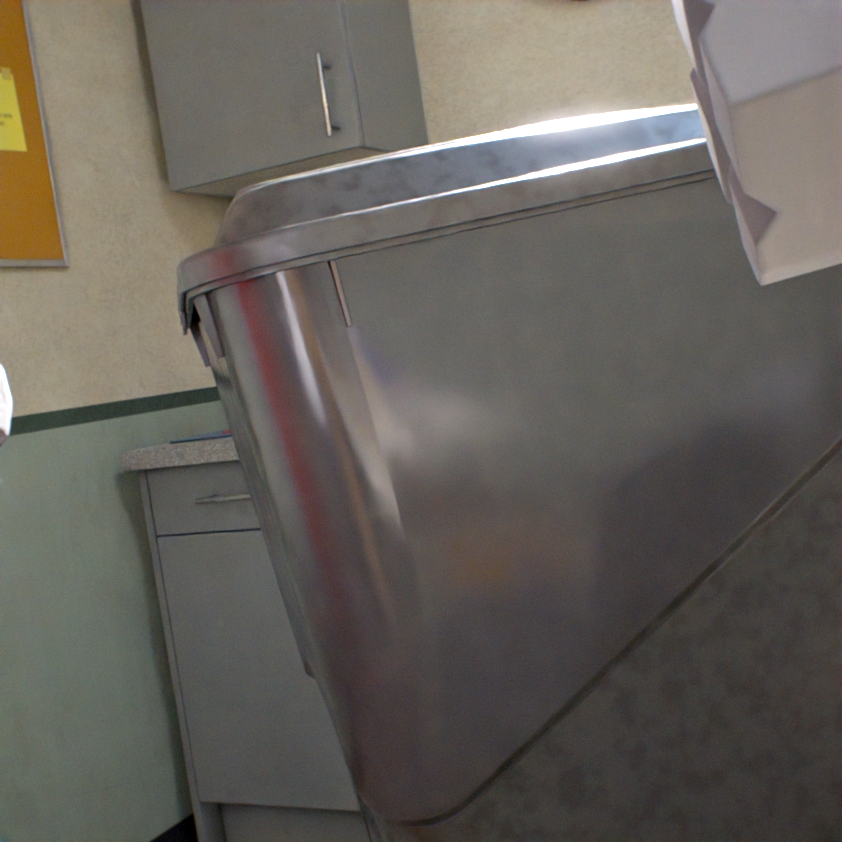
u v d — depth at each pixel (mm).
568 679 930
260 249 838
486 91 2622
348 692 932
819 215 69
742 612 972
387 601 896
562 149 912
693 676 968
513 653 918
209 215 2840
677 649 962
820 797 1004
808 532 979
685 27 73
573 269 900
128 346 2542
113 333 2505
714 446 939
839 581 989
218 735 2447
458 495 896
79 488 2373
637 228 908
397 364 877
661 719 965
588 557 924
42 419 2304
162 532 2447
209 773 2471
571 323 904
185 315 1098
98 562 2400
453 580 902
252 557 2350
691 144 894
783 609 980
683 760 973
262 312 870
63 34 2459
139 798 2437
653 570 937
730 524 948
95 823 2322
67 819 2260
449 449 892
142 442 2552
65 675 2292
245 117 2524
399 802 934
